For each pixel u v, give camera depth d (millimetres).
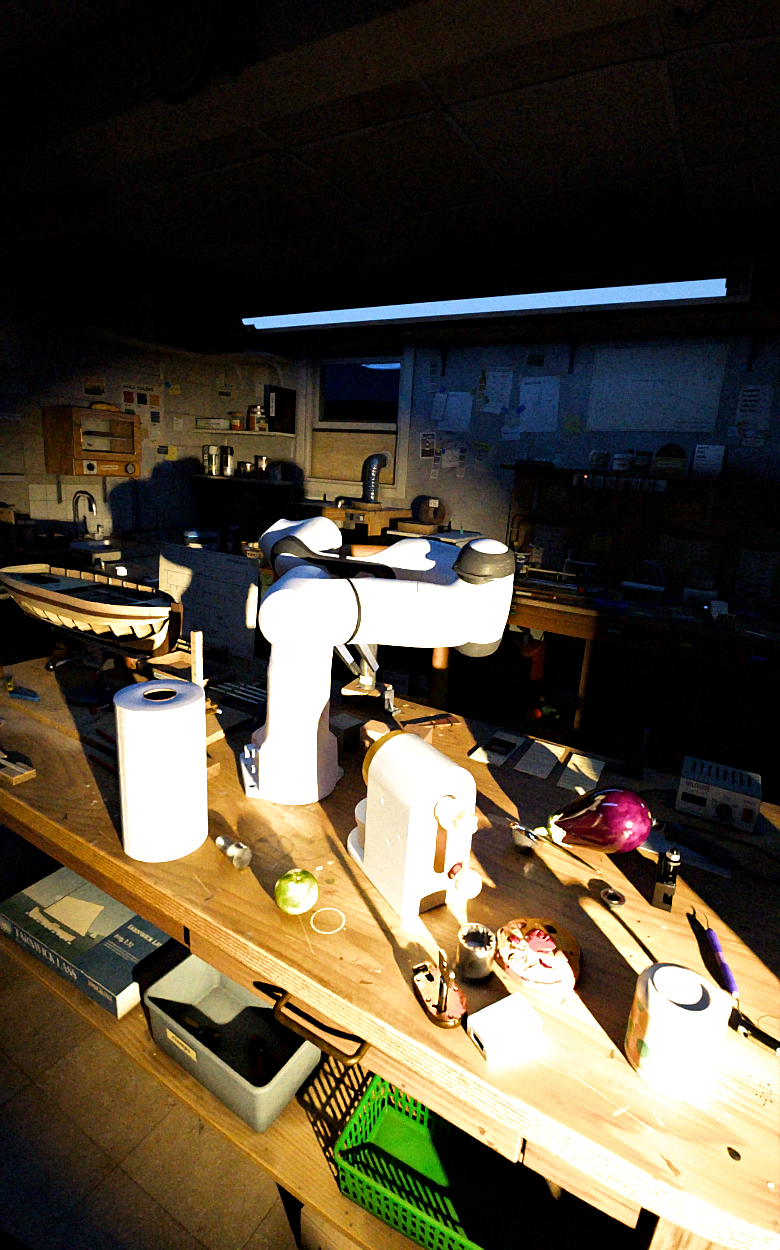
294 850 883
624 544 2803
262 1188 1121
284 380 3671
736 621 2113
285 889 743
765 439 2472
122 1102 1254
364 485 3506
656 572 2442
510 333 2781
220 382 3934
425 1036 604
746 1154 510
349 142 1938
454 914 778
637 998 583
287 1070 1039
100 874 952
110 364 3350
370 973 676
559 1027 625
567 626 2403
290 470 3769
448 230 2588
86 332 3061
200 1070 1080
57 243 2986
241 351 3539
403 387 3255
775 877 897
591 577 2567
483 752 1234
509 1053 592
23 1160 1120
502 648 2689
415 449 3299
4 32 1429
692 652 2182
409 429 3285
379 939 727
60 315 3066
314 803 1011
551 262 2506
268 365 3713
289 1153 994
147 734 786
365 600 934
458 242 2716
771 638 2068
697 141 1783
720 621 2132
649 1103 552
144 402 3580
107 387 3359
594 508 2844
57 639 3190
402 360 3243
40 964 1324
